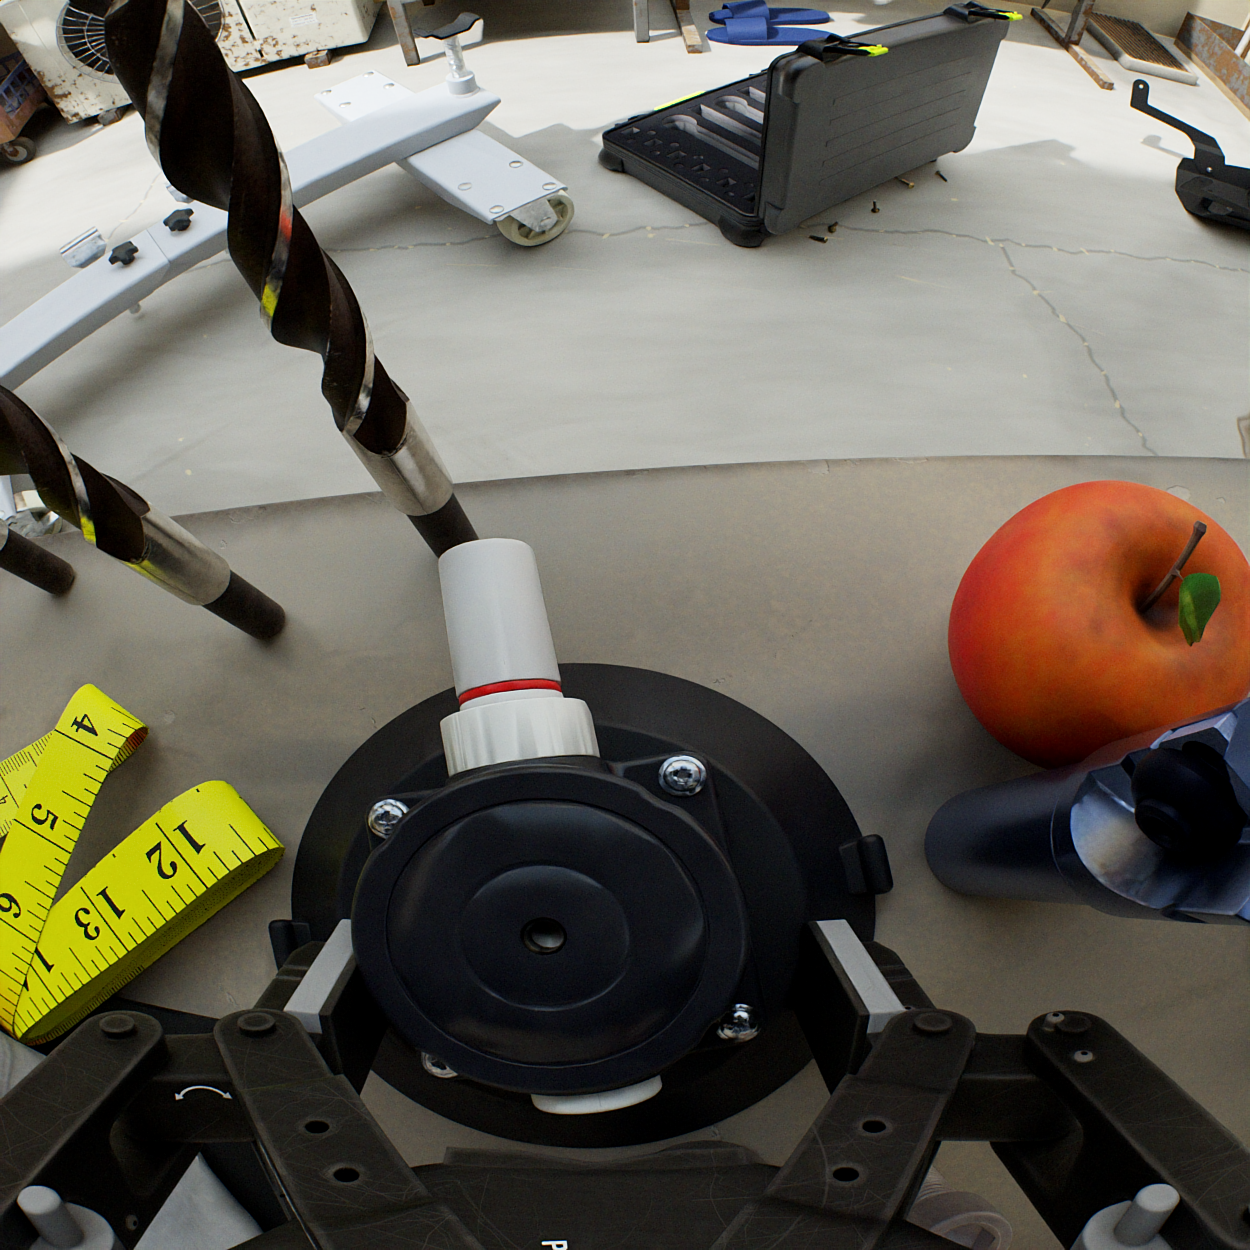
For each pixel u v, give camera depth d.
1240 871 0.072
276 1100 0.075
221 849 0.156
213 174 0.072
